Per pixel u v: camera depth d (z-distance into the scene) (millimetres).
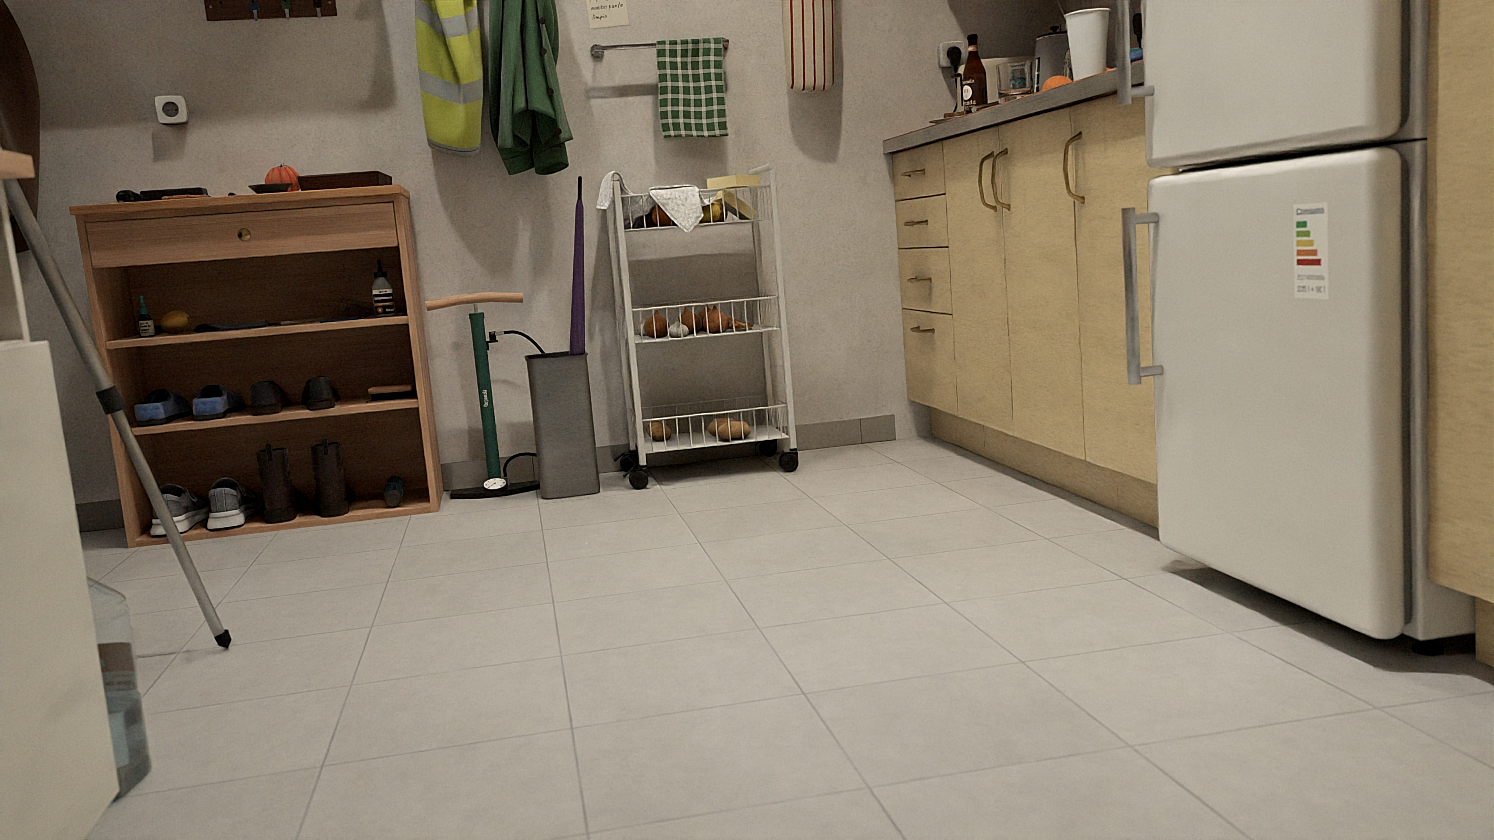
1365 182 1656
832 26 3653
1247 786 1435
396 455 3646
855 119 3779
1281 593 1937
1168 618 2030
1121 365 2517
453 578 2662
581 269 3302
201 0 3413
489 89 3485
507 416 3699
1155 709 1671
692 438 3654
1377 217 1654
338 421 3605
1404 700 1640
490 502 3459
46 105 3377
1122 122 2412
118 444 3219
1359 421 1714
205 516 3450
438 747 1743
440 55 3458
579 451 3426
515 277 3654
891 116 3798
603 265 3696
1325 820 1346
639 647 2100
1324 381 1777
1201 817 1371
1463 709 1600
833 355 3858
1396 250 1663
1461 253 1601
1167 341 2183
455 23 3373
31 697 1299
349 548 3034
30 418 1374
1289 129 1796
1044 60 3438
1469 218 1582
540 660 2077
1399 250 1666
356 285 3567
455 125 3453
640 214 3430
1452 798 1374
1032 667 1859
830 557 2577
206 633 2407
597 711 1826
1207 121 1994
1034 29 3846
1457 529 1659
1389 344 1677
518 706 1874
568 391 3400
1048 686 1780
